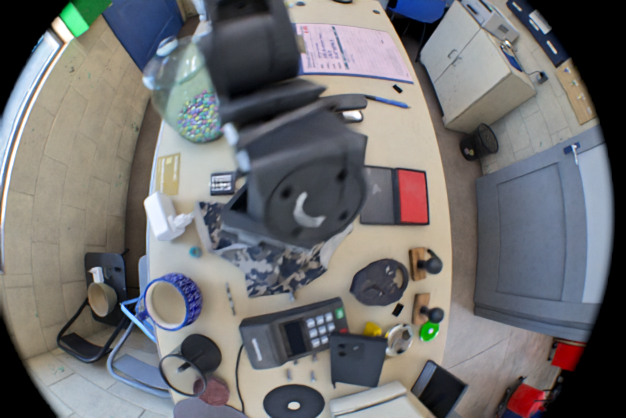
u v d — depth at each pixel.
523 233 0.897
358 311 0.358
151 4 0.867
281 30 0.098
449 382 0.255
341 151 0.096
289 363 0.338
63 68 0.401
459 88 1.144
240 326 0.296
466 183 1.419
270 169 0.093
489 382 1.187
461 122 1.326
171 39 1.408
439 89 1.385
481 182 1.343
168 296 0.329
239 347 0.337
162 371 0.237
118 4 0.530
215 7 0.085
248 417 0.308
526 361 1.225
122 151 1.144
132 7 0.684
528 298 0.746
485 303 1.144
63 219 0.639
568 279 0.451
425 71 1.561
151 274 0.343
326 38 0.434
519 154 0.994
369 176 0.389
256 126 0.121
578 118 0.339
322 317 0.318
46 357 0.283
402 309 0.363
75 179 0.722
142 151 1.300
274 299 0.353
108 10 0.483
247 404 0.318
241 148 0.090
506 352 1.242
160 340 0.326
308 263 0.354
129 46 0.874
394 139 0.407
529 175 0.843
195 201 0.367
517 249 0.938
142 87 1.221
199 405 0.304
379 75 0.425
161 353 0.322
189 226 0.361
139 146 1.303
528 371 1.201
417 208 0.375
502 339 1.260
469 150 1.463
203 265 0.353
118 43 0.755
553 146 0.587
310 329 0.313
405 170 0.392
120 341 0.558
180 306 0.334
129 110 1.135
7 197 0.242
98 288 0.696
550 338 1.281
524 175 0.890
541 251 0.719
